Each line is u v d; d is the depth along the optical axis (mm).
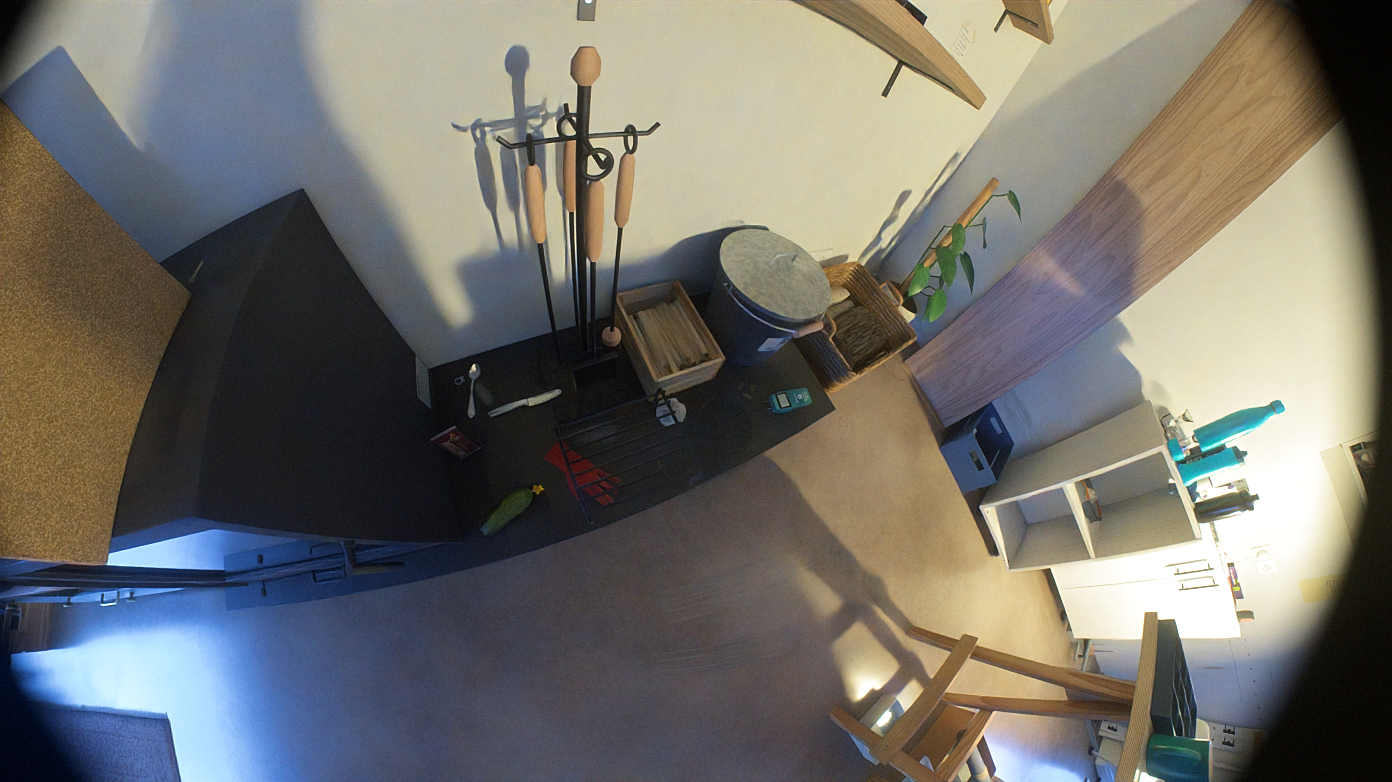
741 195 728
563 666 586
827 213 933
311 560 325
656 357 832
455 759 349
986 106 666
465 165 404
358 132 268
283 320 209
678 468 728
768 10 343
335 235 355
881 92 549
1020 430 965
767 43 400
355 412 326
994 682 523
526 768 383
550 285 723
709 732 516
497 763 374
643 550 806
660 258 812
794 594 776
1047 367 817
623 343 872
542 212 381
